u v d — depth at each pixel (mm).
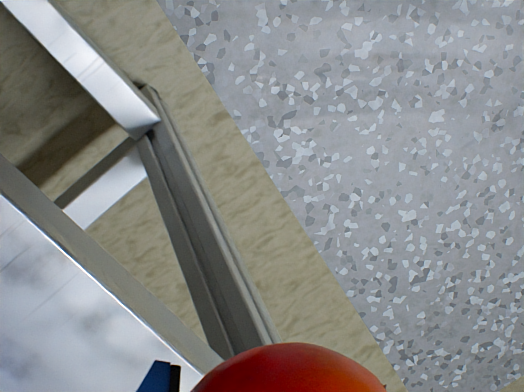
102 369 497
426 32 270
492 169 293
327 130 275
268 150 273
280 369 173
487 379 326
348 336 1429
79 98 1191
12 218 453
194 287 805
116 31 1168
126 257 1293
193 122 1238
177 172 968
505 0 271
